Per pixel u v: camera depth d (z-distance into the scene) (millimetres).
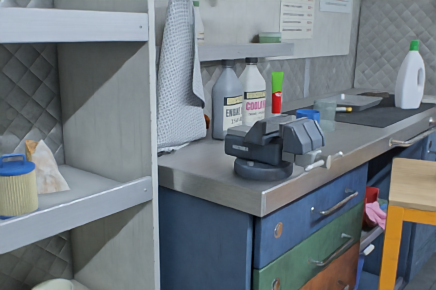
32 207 927
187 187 1053
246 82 1485
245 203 951
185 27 1256
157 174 1067
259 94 1516
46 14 790
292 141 967
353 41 2618
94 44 1099
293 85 2185
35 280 1279
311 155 981
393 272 1167
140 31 955
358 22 2626
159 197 1141
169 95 1224
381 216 1748
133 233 1141
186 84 1283
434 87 2437
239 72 1839
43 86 1198
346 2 2423
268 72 2001
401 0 2461
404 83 1958
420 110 1960
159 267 1194
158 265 1123
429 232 2214
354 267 1476
